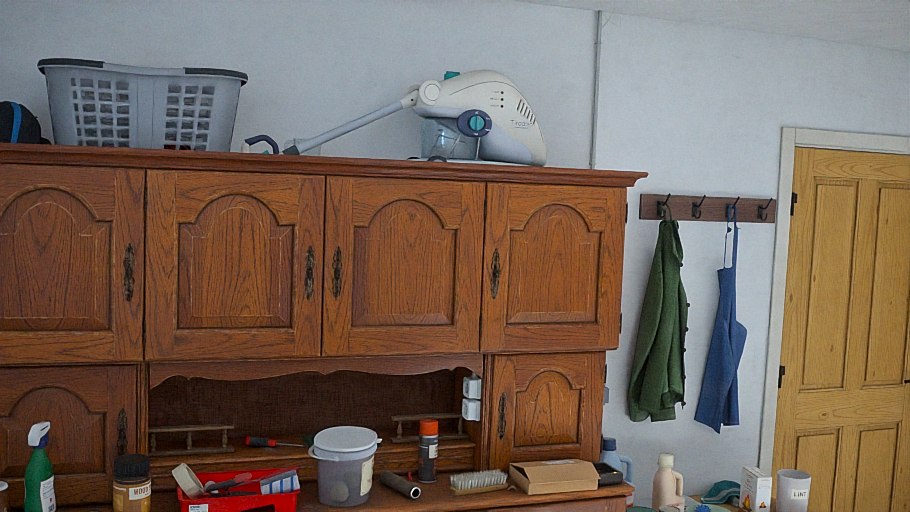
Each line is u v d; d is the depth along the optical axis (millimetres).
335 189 2648
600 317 2987
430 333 2789
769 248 3671
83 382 2515
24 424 2473
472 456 3039
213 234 2544
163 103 2504
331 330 2683
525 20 3219
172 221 2501
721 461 3687
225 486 2567
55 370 2487
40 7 2683
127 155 2432
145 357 2511
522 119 2906
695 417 3607
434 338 2795
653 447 3567
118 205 2448
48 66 2397
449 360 2885
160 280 2504
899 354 3975
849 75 3733
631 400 3438
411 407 3185
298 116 2978
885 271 3902
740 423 3702
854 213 3825
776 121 3626
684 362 3580
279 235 2611
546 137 3288
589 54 3316
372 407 3137
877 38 3570
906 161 3882
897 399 3991
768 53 3584
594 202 2940
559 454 3051
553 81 3277
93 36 2742
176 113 2808
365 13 3022
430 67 3116
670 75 3440
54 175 2386
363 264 2704
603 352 3073
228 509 2524
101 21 2746
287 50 2946
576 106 3317
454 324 2818
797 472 3479
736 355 3550
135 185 2459
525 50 3229
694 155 3508
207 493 2577
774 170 3644
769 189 3644
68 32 2717
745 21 3371
